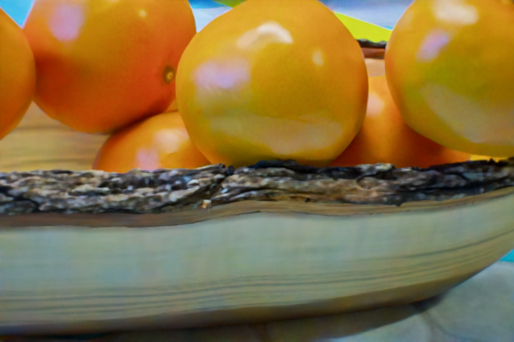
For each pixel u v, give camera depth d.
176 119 0.492
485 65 0.442
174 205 0.447
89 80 0.484
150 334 0.512
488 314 0.523
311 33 0.448
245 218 0.455
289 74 0.442
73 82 0.486
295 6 0.456
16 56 0.470
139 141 0.487
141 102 0.494
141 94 0.492
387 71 0.469
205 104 0.450
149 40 0.487
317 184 0.451
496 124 0.449
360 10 0.781
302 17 0.452
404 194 0.461
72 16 0.484
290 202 0.452
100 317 0.490
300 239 0.466
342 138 0.455
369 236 0.472
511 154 0.463
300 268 0.479
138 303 0.484
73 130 0.542
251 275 0.478
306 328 0.515
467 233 0.486
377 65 0.541
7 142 0.541
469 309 0.526
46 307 0.482
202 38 0.463
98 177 0.447
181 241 0.459
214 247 0.463
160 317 0.494
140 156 0.484
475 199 0.470
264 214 0.455
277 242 0.466
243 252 0.467
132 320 0.494
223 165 0.450
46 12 0.490
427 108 0.453
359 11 0.780
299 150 0.451
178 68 0.468
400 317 0.521
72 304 0.482
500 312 0.524
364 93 0.460
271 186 0.448
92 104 0.490
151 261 0.466
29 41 0.493
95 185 0.447
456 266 0.504
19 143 0.541
